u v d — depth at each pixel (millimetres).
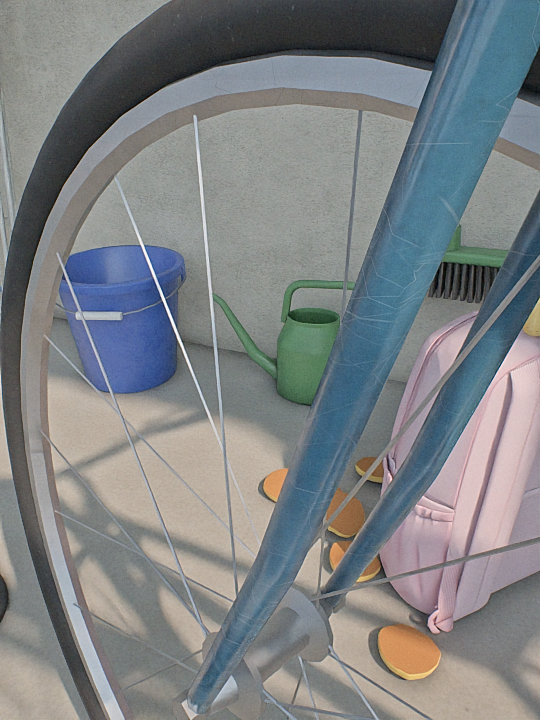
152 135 302
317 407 182
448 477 658
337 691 667
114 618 762
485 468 653
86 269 1346
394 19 181
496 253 1040
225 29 233
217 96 254
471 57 124
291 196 1225
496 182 1051
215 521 919
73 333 1251
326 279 1273
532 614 753
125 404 1242
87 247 1518
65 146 346
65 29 1278
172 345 1305
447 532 682
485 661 696
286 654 334
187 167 1297
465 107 129
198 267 1400
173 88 272
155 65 271
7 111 1439
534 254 223
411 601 757
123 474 1030
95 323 1186
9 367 502
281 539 210
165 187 1343
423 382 692
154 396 1269
